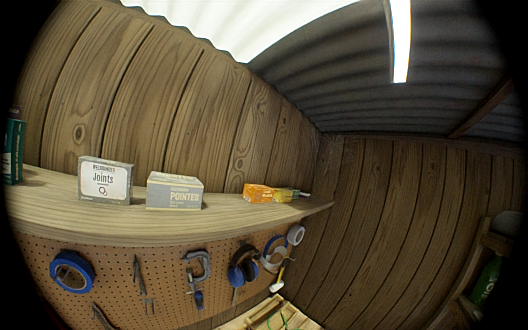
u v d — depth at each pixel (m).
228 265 0.384
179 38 0.195
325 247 0.648
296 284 0.700
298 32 0.213
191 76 0.251
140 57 0.151
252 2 0.143
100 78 0.102
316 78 0.354
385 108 0.358
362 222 0.536
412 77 0.182
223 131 0.343
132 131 0.182
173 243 0.121
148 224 0.116
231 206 0.281
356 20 0.130
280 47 0.267
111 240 0.066
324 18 0.159
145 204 0.154
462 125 0.149
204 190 0.327
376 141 0.550
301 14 0.159
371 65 0.223
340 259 0.561
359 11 0.111
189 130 0.277
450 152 0.245
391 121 0.424
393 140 0.483
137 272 0.160
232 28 0.211
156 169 0.233
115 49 0.102
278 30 0.212
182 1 0.119
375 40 0.154
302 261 0.725
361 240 0.514
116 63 0.117
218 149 0.341
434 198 0.289
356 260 0.497
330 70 0.307
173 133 0.250
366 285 0.405
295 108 0.574
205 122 0.302
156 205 0.156
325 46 0.233
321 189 0.753
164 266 0.225
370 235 0.487
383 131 0.526
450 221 0.202
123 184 0.120
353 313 0.374
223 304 0.381
